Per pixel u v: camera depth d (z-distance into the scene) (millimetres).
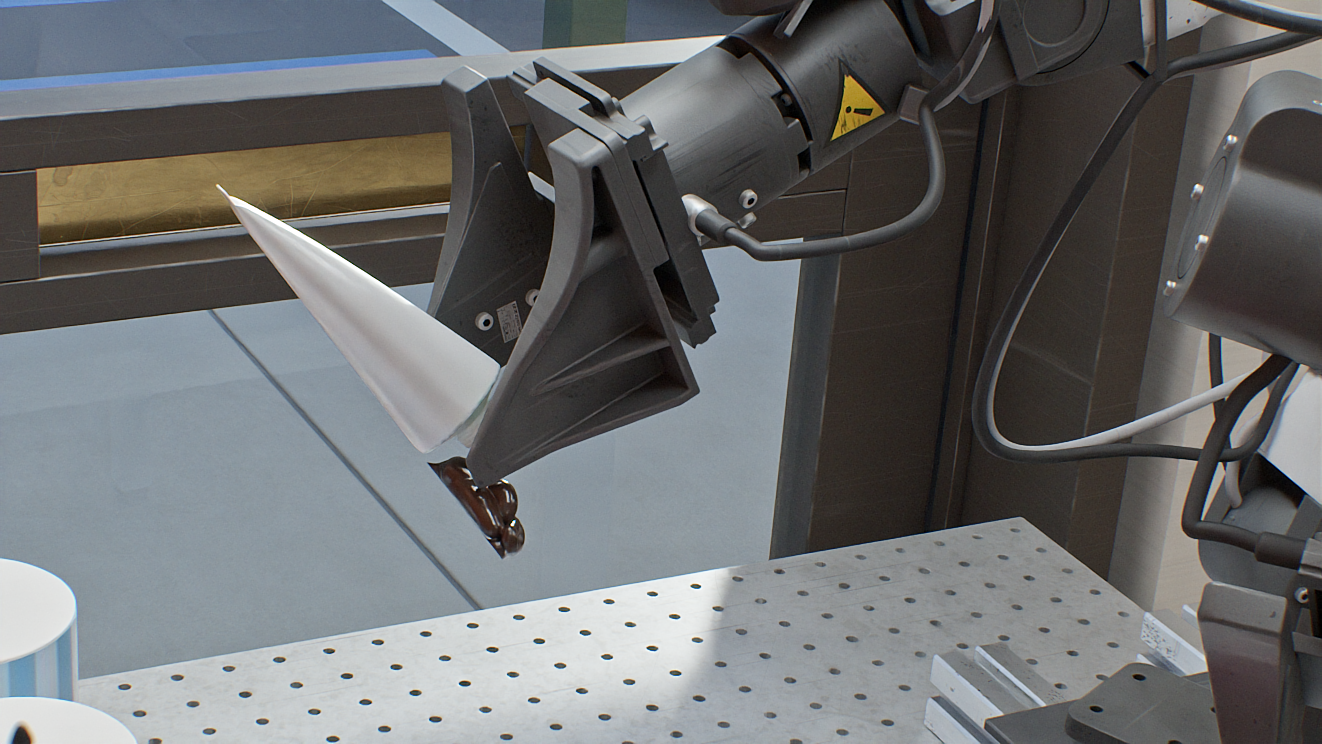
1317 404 993
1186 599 1625
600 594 1284
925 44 869
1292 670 633
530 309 872
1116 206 1457
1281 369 658
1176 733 1091
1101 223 1472
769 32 837
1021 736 1098
